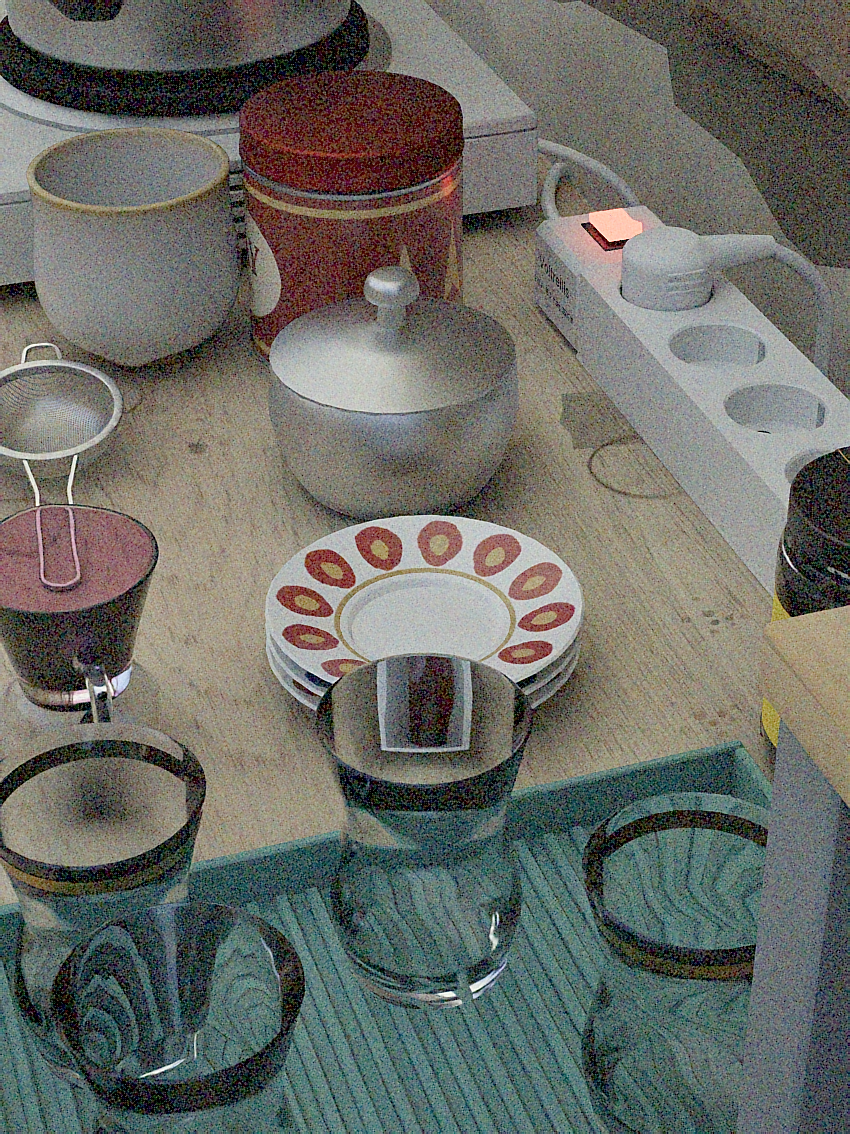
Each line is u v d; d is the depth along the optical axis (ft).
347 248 2.893
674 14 3.838
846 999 1.292
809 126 3.394
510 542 2.509
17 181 3.148
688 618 2.557
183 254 2.924
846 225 3.306
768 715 2.275
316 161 2.829
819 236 3.375
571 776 2.319
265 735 2.382
